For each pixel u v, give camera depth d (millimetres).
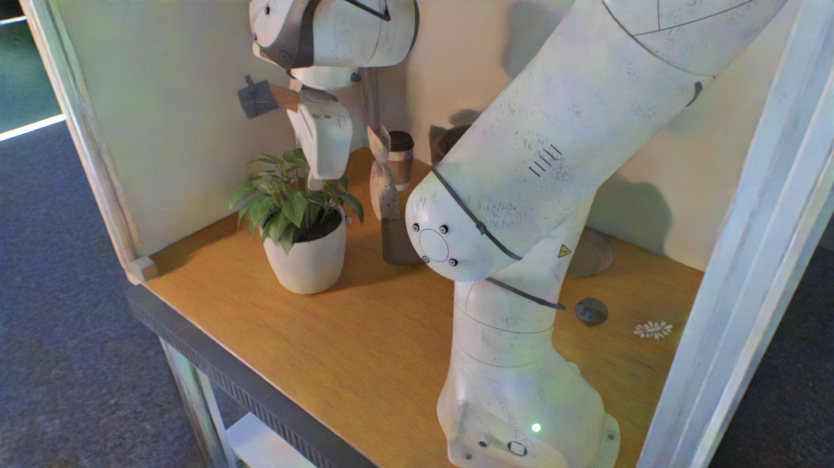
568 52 414
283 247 845
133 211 970
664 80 387
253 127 1093
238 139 1077
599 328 875
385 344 852
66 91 795
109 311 2010
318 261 885
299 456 1281
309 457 749
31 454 1567
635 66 385
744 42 372
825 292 2059
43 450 1577
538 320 600
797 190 264
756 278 295
